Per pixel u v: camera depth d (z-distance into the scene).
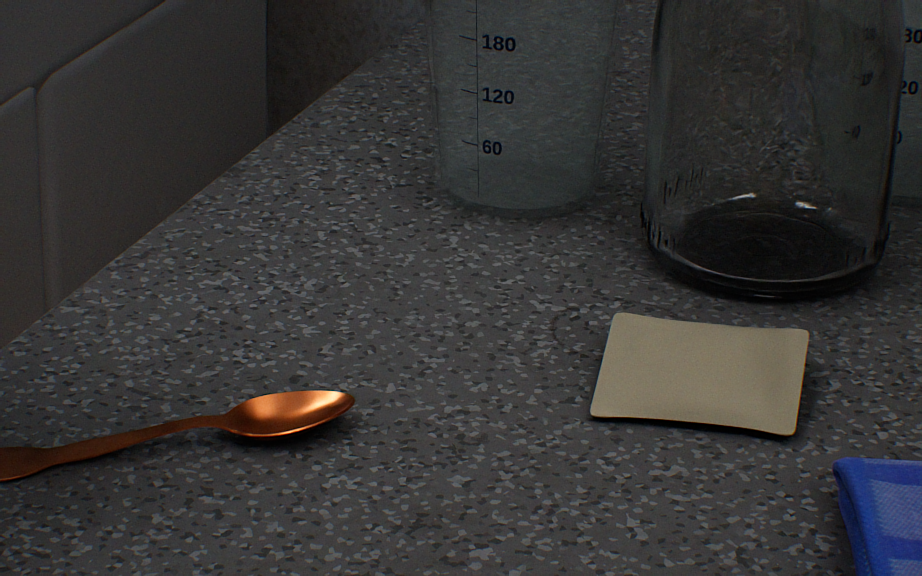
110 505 0.711
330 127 0.959
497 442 0.749
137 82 1.055
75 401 0.764
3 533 0.695
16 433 0.745
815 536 0.706
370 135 0.954
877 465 0.711
